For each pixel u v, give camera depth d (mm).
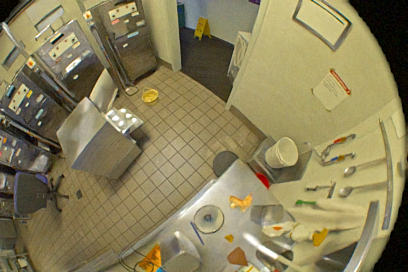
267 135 1361
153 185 1419
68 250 1096
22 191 544
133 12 802
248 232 475
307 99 644
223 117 1639
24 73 376
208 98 1738
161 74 1937
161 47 1600
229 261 398
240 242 463
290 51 497
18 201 453
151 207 1345
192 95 1763
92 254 1125
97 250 1153
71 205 1342
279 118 1044
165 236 491
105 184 1434
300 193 661
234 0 1101
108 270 419
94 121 779
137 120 1247
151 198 1375
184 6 1853
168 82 1866
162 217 1309
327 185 406
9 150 554
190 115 1663
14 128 606
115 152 1072
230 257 417
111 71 2068
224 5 1336
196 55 2091
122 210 1337
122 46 1135
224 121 1619
